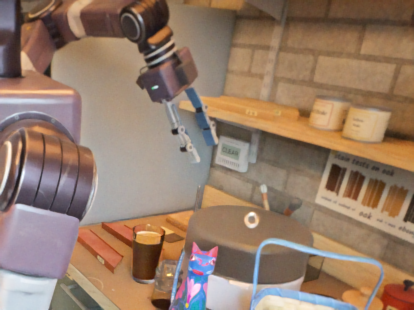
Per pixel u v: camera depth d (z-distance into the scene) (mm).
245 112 1203
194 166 1574
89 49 1225
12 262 515
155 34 842
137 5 806
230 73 1452
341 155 1182
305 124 1129
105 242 1319
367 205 1148
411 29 979
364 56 1080
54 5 1003
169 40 850
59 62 1205
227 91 1478
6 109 559
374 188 1124
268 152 1386
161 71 848
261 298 925
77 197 503
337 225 1234
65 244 527
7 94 554
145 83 889
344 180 1189
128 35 852
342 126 1067
